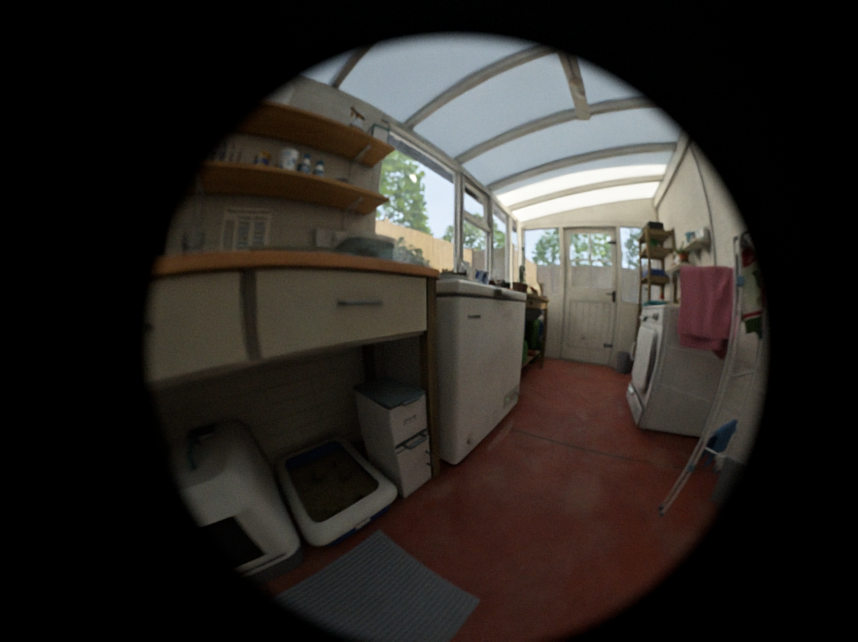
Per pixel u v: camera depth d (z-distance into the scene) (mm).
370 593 291
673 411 847
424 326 660
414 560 427
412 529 551
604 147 1028
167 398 263
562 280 2622
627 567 277
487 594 317
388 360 1016
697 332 633
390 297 536
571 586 289
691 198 743
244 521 215
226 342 230
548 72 458
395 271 521
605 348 2449
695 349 732
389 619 222
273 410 651
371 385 744
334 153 625
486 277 1004
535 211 2468
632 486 604
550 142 1127
